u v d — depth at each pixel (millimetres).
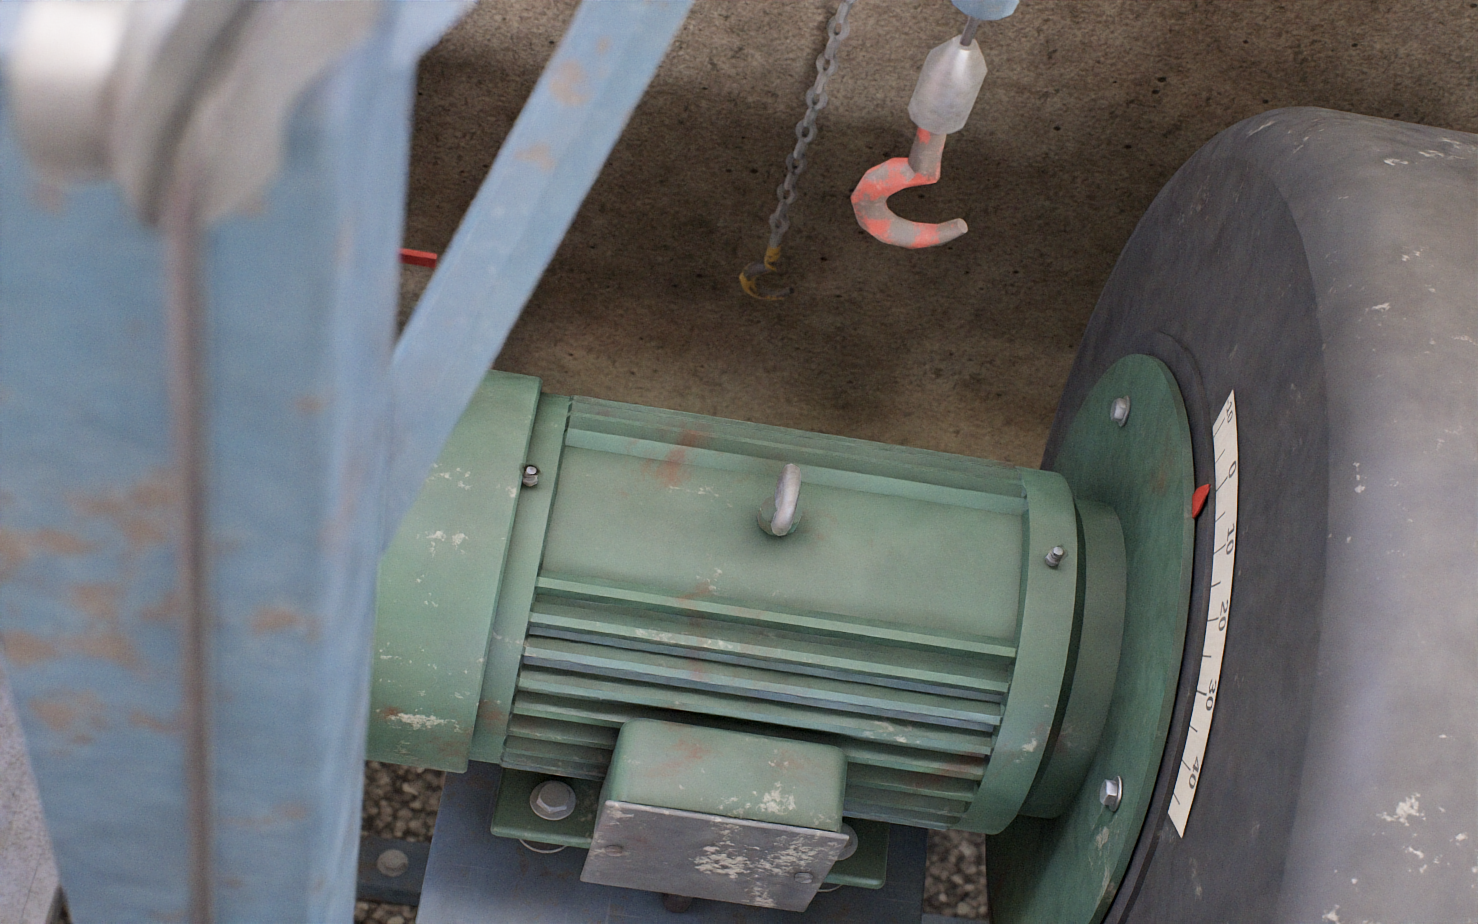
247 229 344
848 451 1408
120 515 430
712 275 1889
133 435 403
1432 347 1091
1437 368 1083
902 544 1351
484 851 1507
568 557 1321
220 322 368
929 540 1356
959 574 1347
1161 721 1247
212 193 314
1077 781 1378
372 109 353
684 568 1327
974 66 966
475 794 1528
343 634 506
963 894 2539
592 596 1313
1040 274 1844
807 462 1386
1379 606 1034
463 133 1756
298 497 417
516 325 1983
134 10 280
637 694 1326
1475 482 1052
